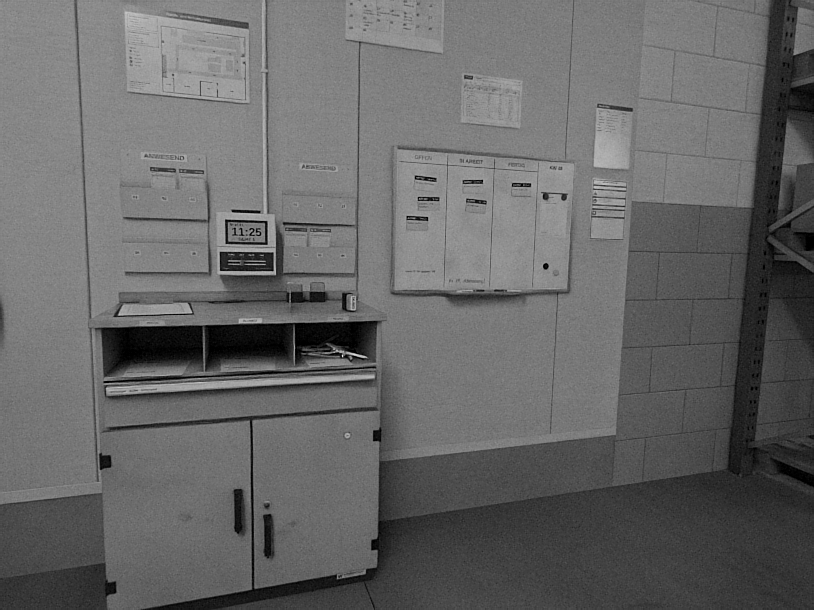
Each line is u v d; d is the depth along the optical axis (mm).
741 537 2358
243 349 2047
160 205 1957
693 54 2685
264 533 1741
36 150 1842
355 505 1876
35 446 1945
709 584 2021
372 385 1848
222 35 1983
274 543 1798
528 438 2626
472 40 2301
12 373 1895
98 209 1922
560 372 2645
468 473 2543
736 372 3030
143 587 1678
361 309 1935
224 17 1982
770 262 2881
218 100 2004
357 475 1866
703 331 2915
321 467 1820
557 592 1953
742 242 2932
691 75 2693
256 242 1978
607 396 2756
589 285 2642
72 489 1998
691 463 3000
